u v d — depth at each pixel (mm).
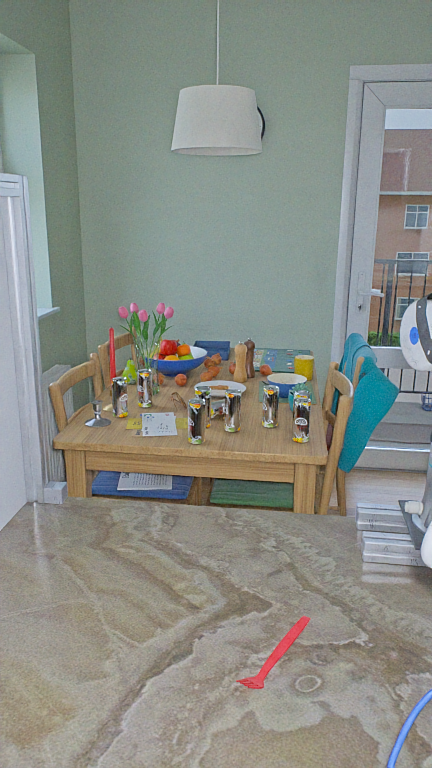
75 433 1922
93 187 3248
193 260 3286
